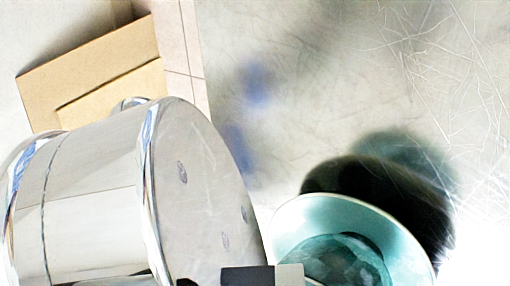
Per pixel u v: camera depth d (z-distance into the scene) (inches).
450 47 10.36
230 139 15.04
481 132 10.93
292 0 11.71
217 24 13.16
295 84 12.88
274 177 14.90
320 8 11.46
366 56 11.48
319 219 14.33
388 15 10.72
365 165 13.03
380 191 13.20
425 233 13.12
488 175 11.35
